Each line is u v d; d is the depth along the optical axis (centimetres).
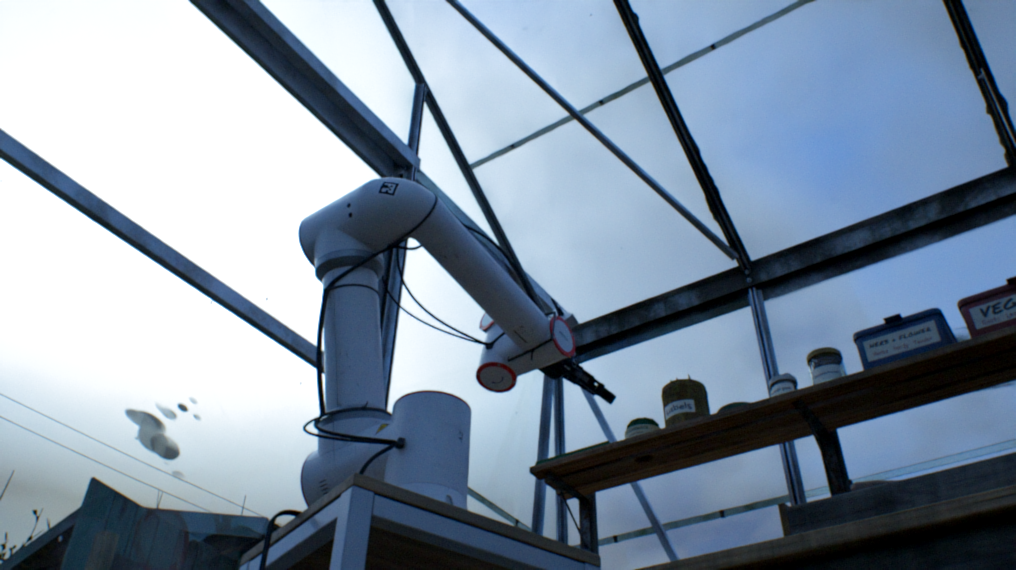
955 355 163.4
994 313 162.8
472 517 106.8
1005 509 107.9
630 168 230.4
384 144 216.8
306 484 131.8
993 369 166.5
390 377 182.7
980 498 109.7
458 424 125.4
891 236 211.7
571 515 205.1
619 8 218.6
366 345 140.4
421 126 232.7
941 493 117.2
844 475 180.7
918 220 209.7
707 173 226.0
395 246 148.7
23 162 134.6
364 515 98.2
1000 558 107.5
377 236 146.9
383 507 100.3
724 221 228.3
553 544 112.2
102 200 144.3
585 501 212.8
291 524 109.4
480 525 106.9
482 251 153.7
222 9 188.3
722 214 226.4
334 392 136.6
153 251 149.2
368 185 147.6
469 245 151.4
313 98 204.3
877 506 121.1
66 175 140.2
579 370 180.2
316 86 204.0
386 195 145.2
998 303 163.4
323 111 205.7
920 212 210.6
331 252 146.9
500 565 108.6
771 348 215.5
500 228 251.0
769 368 212.6
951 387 171.4
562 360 174.5
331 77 204.9
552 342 161.3
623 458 198.0
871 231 215.5
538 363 164.6
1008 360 164.2
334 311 143.0
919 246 208.7
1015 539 107.6
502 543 107.7
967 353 162.8
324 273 147.8
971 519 110.2
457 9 232.6
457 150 247.7
